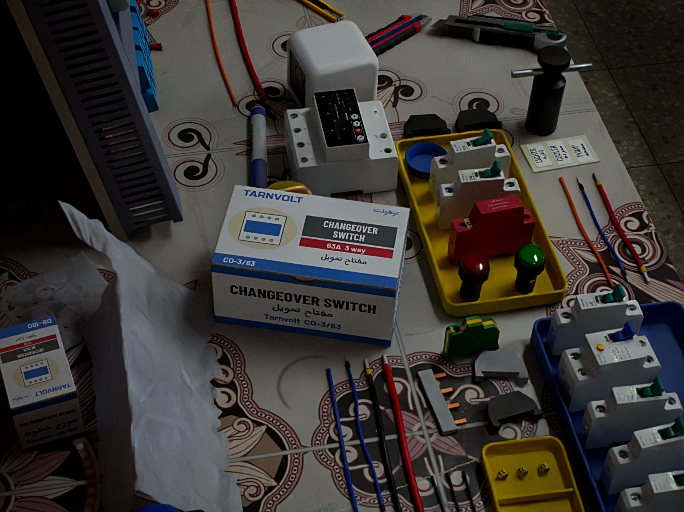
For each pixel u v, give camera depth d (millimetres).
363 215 1194
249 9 1543
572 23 2785
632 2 2844
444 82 1462
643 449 1045
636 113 2588
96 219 1169
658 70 2684
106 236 1167
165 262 1260
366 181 1320
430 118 1404
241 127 1399
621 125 2562
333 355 1188
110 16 1106
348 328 1186
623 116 2580
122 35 1157
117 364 1101
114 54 1099
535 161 1372
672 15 2816
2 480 1086
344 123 1300
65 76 1109
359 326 1181
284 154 1371
